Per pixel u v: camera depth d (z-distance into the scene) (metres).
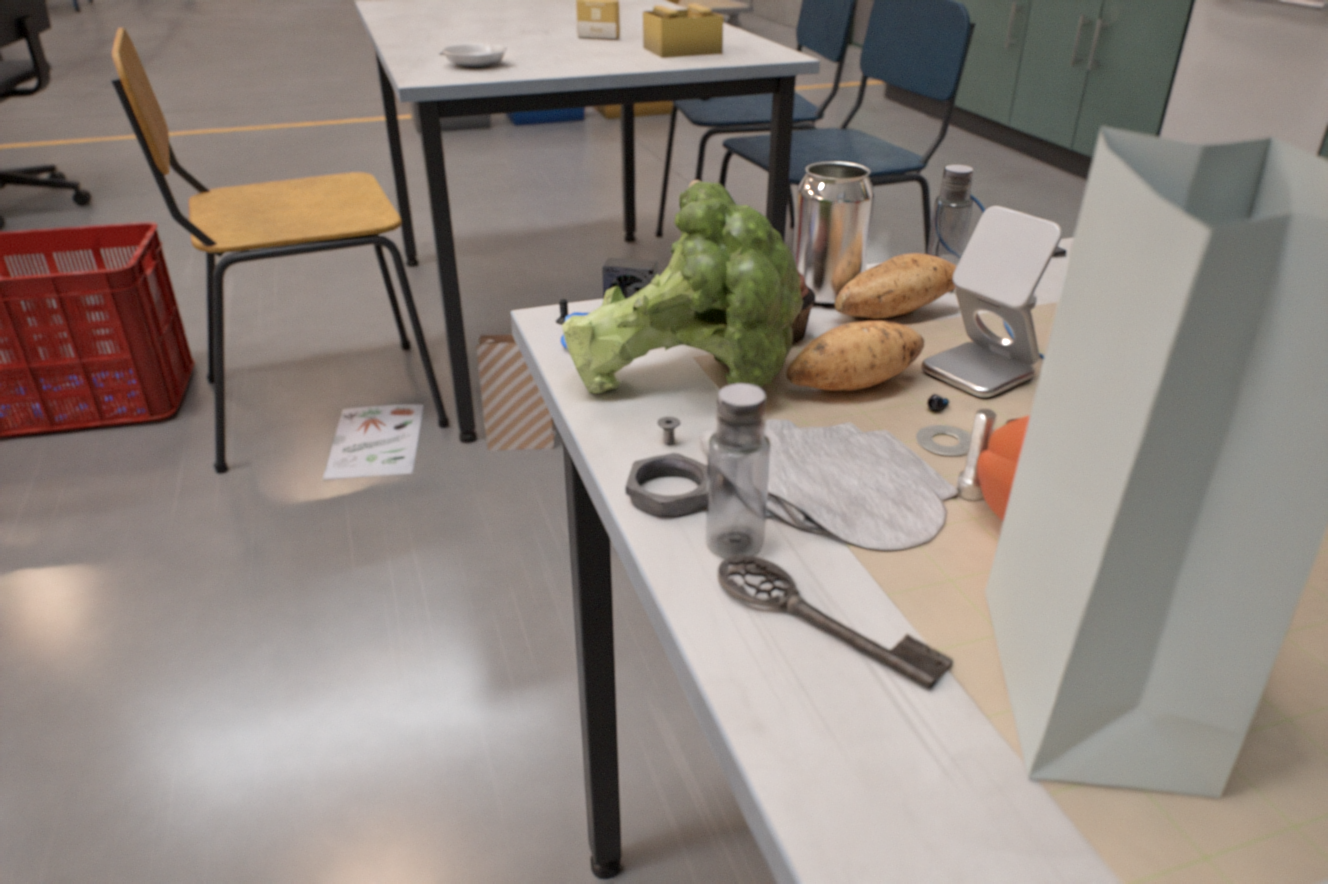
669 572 0.549
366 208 2.001
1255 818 0.408
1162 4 3.234
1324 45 2.743
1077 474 0.388
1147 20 3.303
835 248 0.831
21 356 2.029
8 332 1.998
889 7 2.386
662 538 0.576
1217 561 0.369
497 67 1.824
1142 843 0.398
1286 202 0.388
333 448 2.076
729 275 0.652
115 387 2.108
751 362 0.672
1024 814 0.411
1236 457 0.350
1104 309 0.368
